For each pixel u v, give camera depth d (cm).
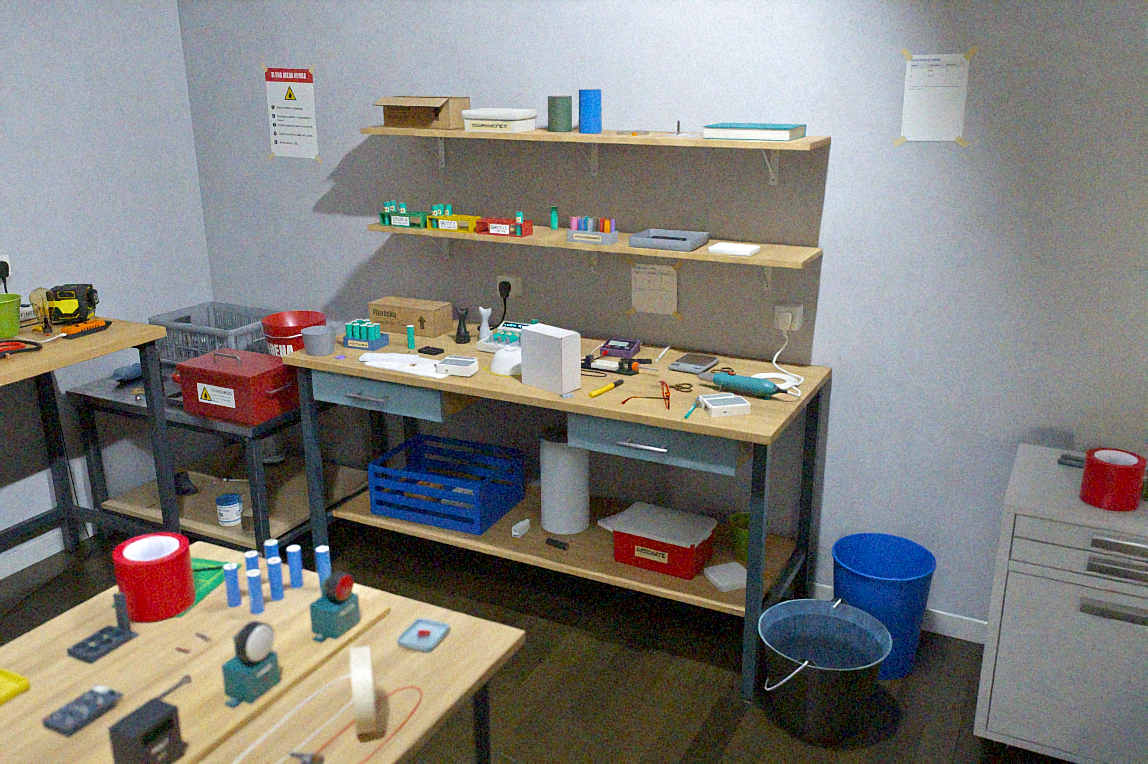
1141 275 249.6
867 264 278.8
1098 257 252.7
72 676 150.3
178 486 362.2
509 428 349.9
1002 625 230.6
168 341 365.3
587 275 319.4
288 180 364.3
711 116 287.3
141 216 363.4
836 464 298.9
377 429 367.8
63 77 329.9
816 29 268.1
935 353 277.1
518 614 309.6
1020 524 222.5
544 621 305.7
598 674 279.7
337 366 297.1
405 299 335.0
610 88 298.8
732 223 293.1
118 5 344.3
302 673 148.3
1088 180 249.1
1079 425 265.5
